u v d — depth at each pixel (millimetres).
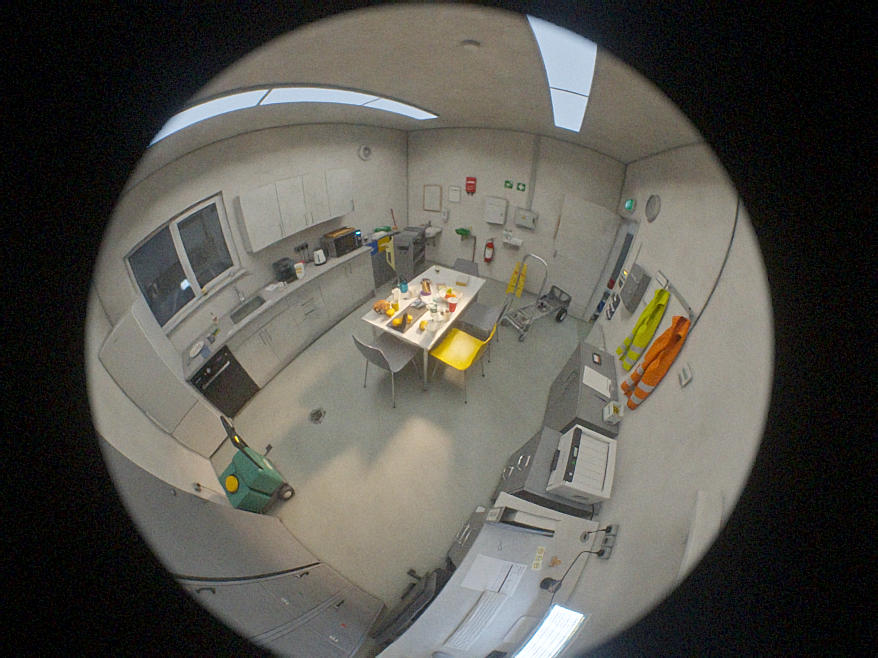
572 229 2482
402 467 1692
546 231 2948
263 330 1927
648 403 831
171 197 524
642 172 972
